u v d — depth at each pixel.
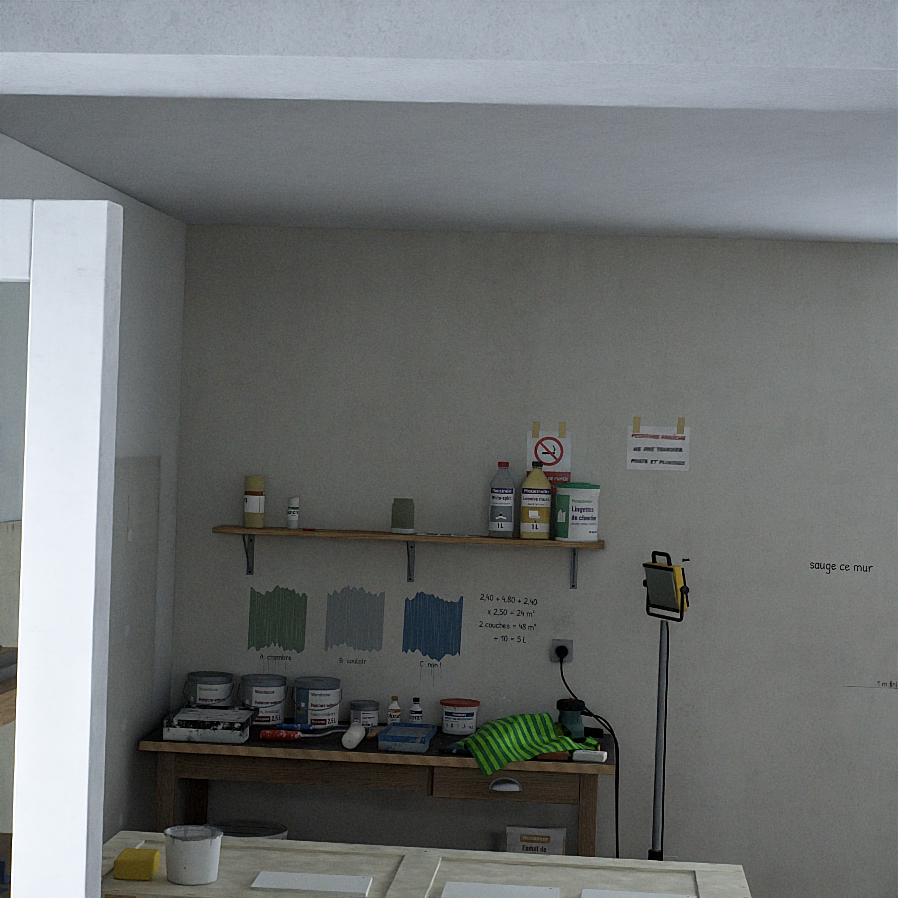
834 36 2.123
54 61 2.252
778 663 6.290
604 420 6.334
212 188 5.440
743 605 6.299
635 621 6.330
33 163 4.739
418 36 2.164
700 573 6.310
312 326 6.418
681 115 3.917
